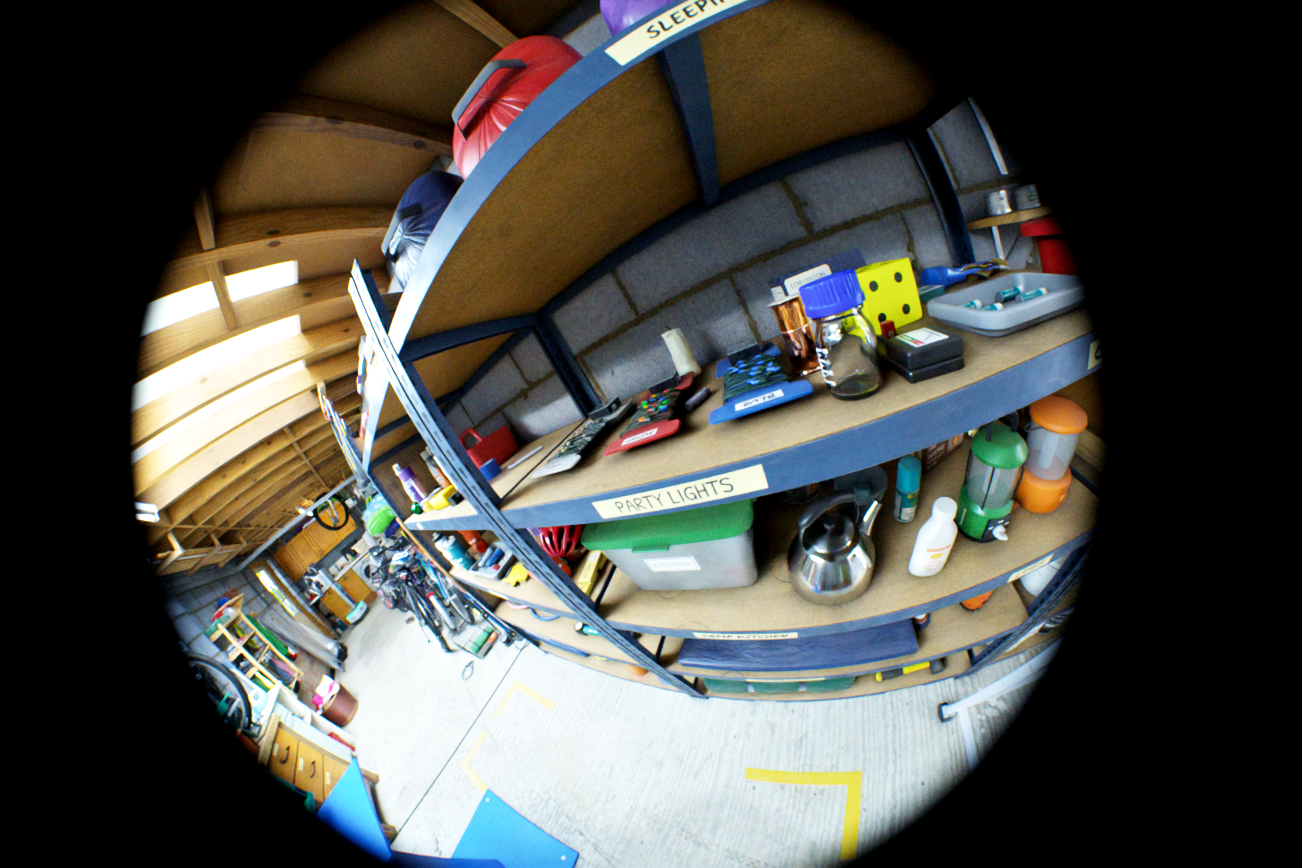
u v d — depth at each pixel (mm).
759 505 579
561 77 85
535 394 845
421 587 1901
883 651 297
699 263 487
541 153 162
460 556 993
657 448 308
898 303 202
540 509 347
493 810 378
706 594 447
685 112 138
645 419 336
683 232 463
